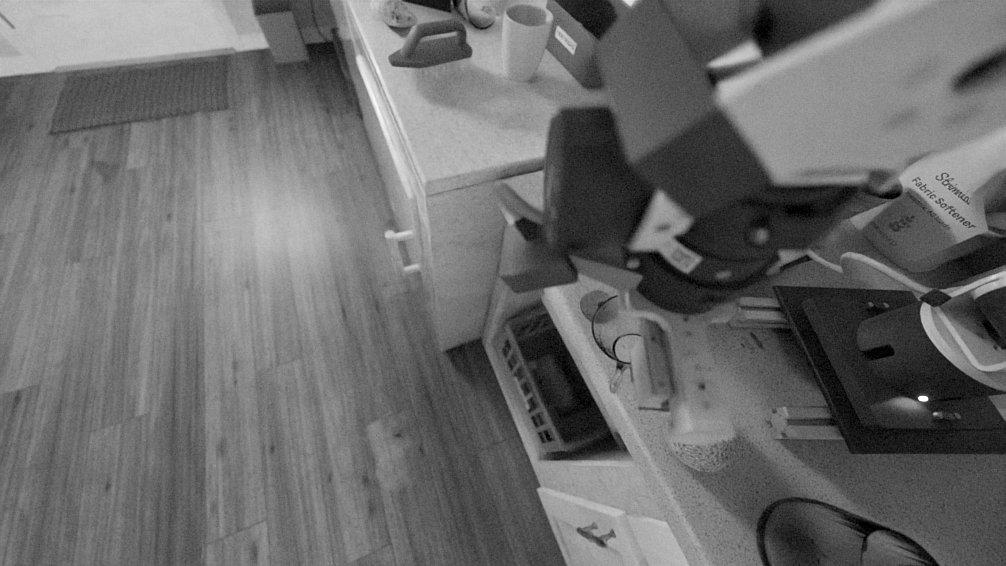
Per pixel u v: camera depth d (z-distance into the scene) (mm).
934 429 347
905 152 95
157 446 1076
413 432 1154
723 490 338
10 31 1742
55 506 984
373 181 1702
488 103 610
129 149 1678
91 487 1012
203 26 2009
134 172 1610
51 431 1073
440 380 1247
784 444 365
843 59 74
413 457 1118
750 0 114
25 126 1698
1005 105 82
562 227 137
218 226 1499
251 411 1147
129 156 1656
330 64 2165
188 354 1221
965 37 69
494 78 651
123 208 1505
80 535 957
